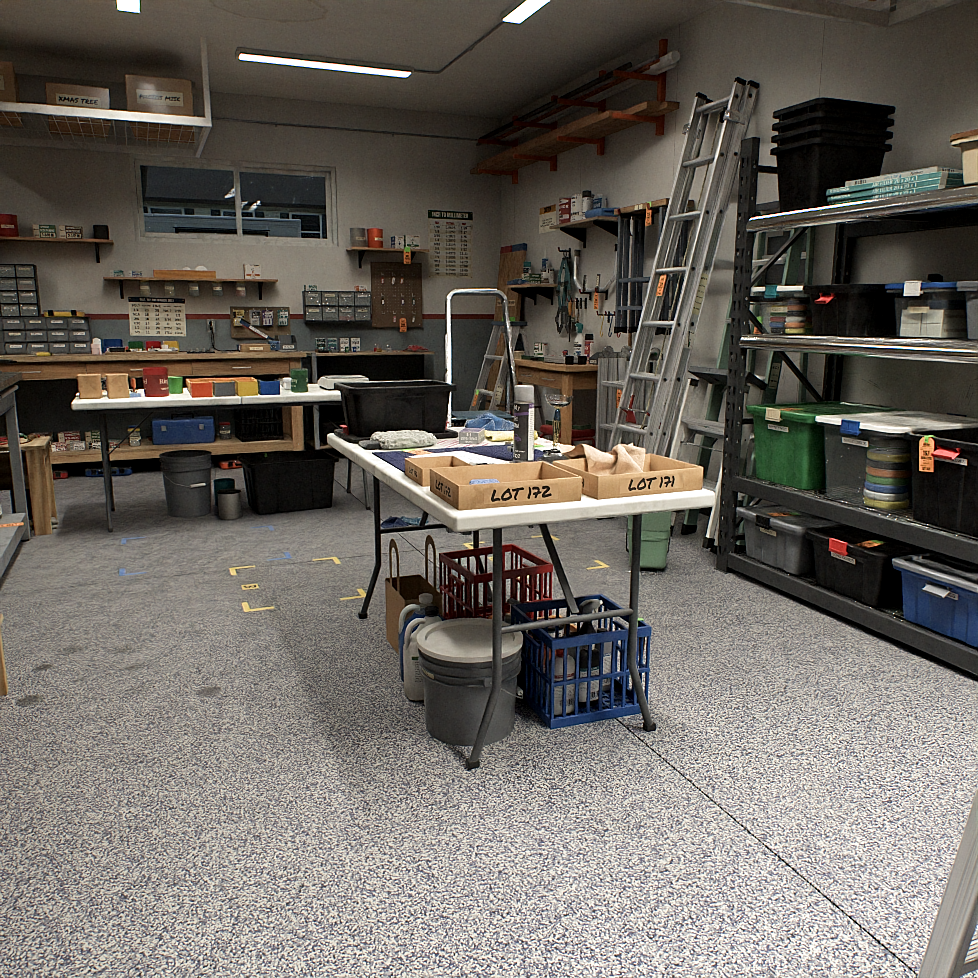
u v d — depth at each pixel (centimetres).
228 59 580.1
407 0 469.7
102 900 178.1
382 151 721.9
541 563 326.8
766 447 379.6
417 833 201.5
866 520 322.2
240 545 449.8
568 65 592.6
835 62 399.2
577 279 641.4
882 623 318.8
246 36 531.5
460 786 221.5
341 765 231.6
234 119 672.5
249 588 379.6
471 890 181.6
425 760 234.4
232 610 351.8
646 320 492.5
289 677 287.4
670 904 177.4
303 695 273.9
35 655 305.0
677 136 517.7
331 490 533.7
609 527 489.6
